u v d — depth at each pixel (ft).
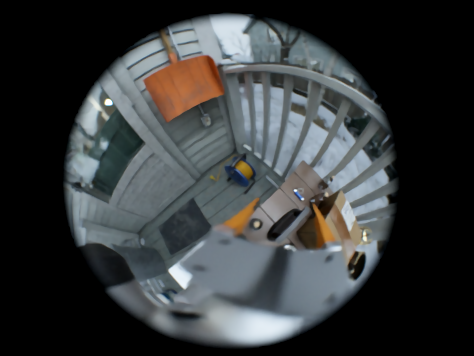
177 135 1.984
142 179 1.821
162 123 1.478
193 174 3.212
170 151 2.079
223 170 3.500
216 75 1.078
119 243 1.842
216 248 0.197
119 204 1.420
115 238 1.553
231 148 3.597
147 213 2.610
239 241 0.216
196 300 0.377
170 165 2.248
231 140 3.291
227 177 3.343
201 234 2.595
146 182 1.983
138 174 1.654
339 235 0.370
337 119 0.418
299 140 1.256
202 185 3.380
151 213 2.785
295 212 0.894
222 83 1.384
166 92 0.906
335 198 0.576
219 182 3.312
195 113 1.843
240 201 2.898
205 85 1.210
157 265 1.729
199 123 2.130
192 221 2.832
